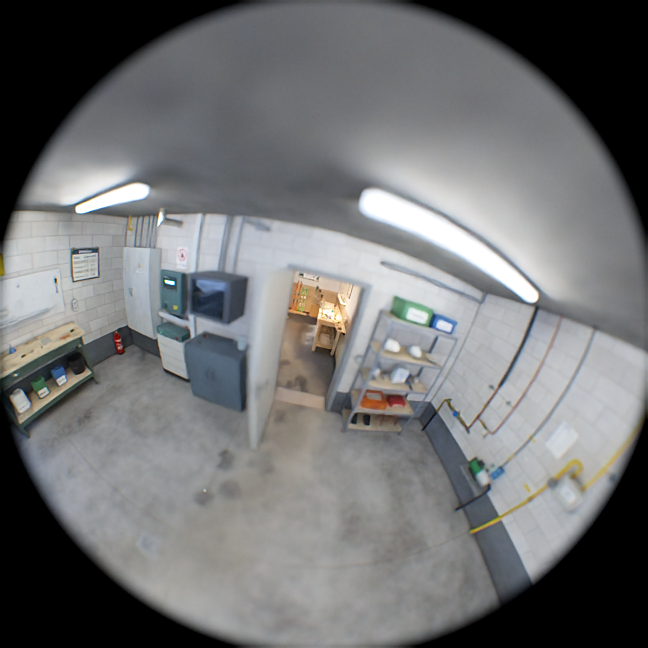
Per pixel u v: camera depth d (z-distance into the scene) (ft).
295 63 0.306
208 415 5.855
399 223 3.032
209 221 5.409
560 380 2.112
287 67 0.334
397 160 1.201
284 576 1.419
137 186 1.672
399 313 5.615
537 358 3.152
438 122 0.558
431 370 7.628
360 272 6.169
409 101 0.480
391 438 7.171
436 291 6.337
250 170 1.934
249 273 6.174
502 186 0.787
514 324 4.388
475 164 0.761
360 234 5.061
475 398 5.498
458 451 5.173
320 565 1.871
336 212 3.510
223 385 6.179
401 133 0.818
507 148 0.419
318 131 1.025
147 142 0.721
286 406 7.923
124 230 4.877
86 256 3.047
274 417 7.062
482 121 0.358
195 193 2.883
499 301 5.277
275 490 3.975
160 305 6.520
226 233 5.622
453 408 6.285
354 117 0.777
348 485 4.658
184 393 6.296
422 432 7.706
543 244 1.016
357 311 6.992
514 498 1.790
